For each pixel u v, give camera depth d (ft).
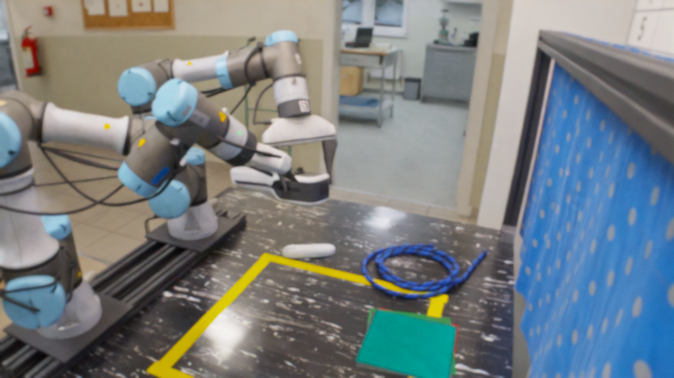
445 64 20.747
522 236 3.983
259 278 3.374
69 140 2.139
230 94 11.874
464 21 21.238
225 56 2.781
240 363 2.563
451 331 2.813
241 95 11.751
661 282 0.945
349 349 2.688
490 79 9.130
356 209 4.514
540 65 3.386
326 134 2.773
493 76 9.081
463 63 20.502
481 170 9.960
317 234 4.023
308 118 2.751
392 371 2.511
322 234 4.024
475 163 9.916
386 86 24.178
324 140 2.791
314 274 3.437
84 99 14.201
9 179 1.788
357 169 13.278
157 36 12.096
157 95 1.934
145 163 1.949
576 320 1.612
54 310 2.035
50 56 14.127
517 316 4.828
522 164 3.747
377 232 4.074
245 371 2.506
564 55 1.979
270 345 2.711
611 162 1.601
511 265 3.570
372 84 24.452
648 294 0.992
